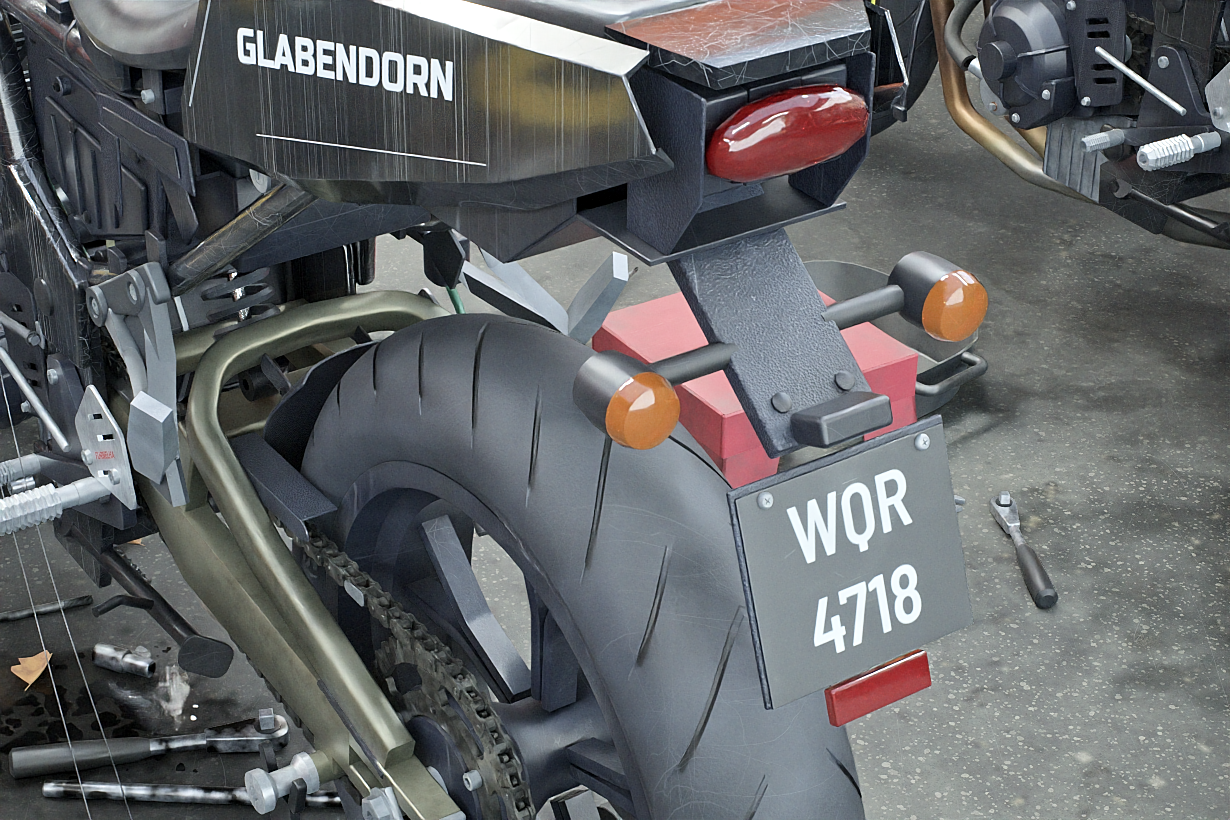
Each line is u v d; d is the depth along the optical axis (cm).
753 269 128.6
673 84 119.1
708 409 228.7
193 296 204.8
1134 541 251.5
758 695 137.7
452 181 131.7
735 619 138.7
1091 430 272.0
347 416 162.9
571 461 143.2
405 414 154.8
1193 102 255.4
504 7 128.4
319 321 180.6
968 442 269.4
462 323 156.9
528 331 153.5
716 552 140.1
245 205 166.1
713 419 228.4
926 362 285.2
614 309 297.4
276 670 170.2
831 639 126.7
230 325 203.5
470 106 127.9
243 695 226.3
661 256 124.2
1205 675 230.4
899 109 293.4
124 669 228.4
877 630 128.4
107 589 241.8
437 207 141.9
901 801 213.3
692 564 139.3
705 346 125.5
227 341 177.0
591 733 163.0
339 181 141.5
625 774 144.4
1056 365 285.6
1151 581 244.8
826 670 126.7
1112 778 216.4
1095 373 284.0
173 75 161.2
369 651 179.5
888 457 127.6
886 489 127.7
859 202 326.2
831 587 126.4
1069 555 249.0
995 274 307.1
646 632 138.8
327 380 176.3
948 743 220.8
